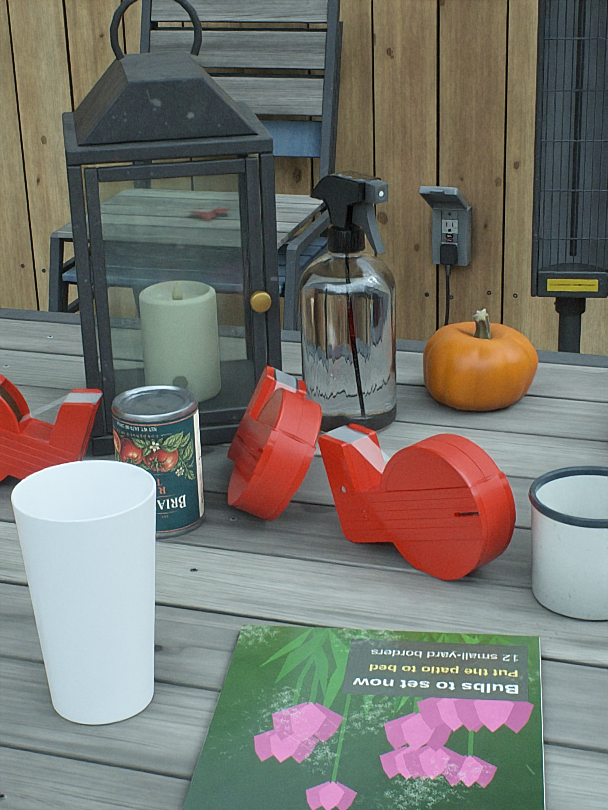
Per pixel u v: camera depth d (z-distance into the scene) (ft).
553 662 3.180
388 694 3.053
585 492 3.502
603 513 3.511
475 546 3.410
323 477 4.099
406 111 10.163
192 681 3.155
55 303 9.354
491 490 3.401
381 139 10.292
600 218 8.814
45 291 11.593
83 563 2.841
